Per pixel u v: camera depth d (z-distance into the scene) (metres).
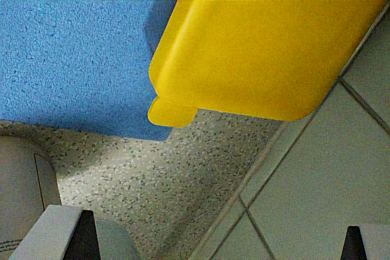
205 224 0.495
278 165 0.437
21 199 0.295
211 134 0.411
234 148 0.433
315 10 0.274
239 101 0.296
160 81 0.266
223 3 0.250
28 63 0.300
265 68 0.290
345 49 0.298
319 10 0.275
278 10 0.265
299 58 0.294
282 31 0.276
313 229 0.390
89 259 0.090
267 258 0.431
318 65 0.303
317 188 0.392
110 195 0.418
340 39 0.294
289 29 0.276
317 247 0.384
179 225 0.481
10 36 0.284
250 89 0.297
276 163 0.438
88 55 0.310
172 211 0.462
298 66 0.298
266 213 0.439
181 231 0.489
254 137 0.432
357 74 0.373
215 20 0.256
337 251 0.367
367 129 0.358
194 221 0.485
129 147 0.389
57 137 0.358
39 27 0.287
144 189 0.428
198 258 0.519
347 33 0.292
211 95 0.285
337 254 0.367
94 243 0.093
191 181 0.443
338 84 0.387
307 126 0.410
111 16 0.296
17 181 0.306
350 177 0.366
